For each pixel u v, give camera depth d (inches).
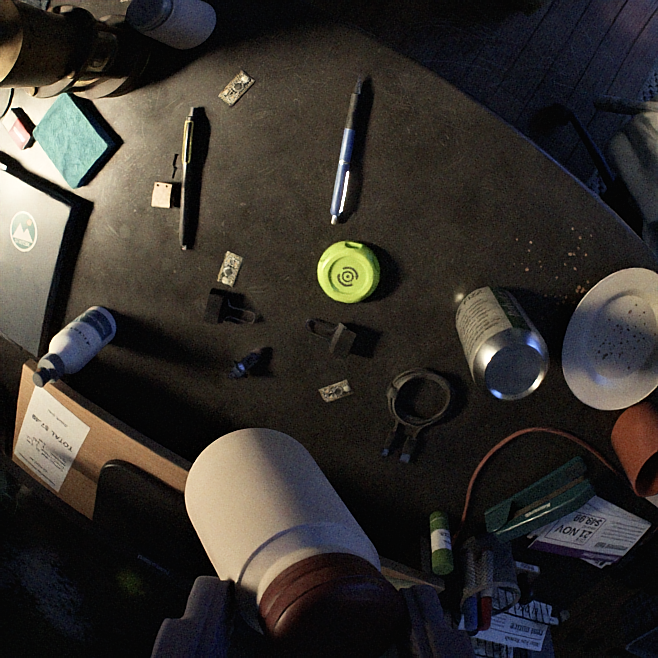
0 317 20.30
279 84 16.09
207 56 15.77
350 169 17.16
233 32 15.32
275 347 20.31
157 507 19.37
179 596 17.60
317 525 5.24
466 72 39.97
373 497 23.11
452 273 18.33
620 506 22.44
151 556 20.12
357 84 15.60
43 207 17.82
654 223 26.73
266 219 18.19
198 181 17.81
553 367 19.46
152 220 18.58
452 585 25.29
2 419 24.27
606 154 26.46
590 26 35.18
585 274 17.71
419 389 20.46
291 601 4.16
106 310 20.22
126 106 16.72
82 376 22.04
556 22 35.86
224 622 4.54
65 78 11.68
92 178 18.03
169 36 13.27
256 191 17.79
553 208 16.86
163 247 19.01
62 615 13.22
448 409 20.24
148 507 19.46
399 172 17.03
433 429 21.20
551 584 25.44
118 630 14.34
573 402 20.04
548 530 22.88
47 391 18.20
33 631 11.88
